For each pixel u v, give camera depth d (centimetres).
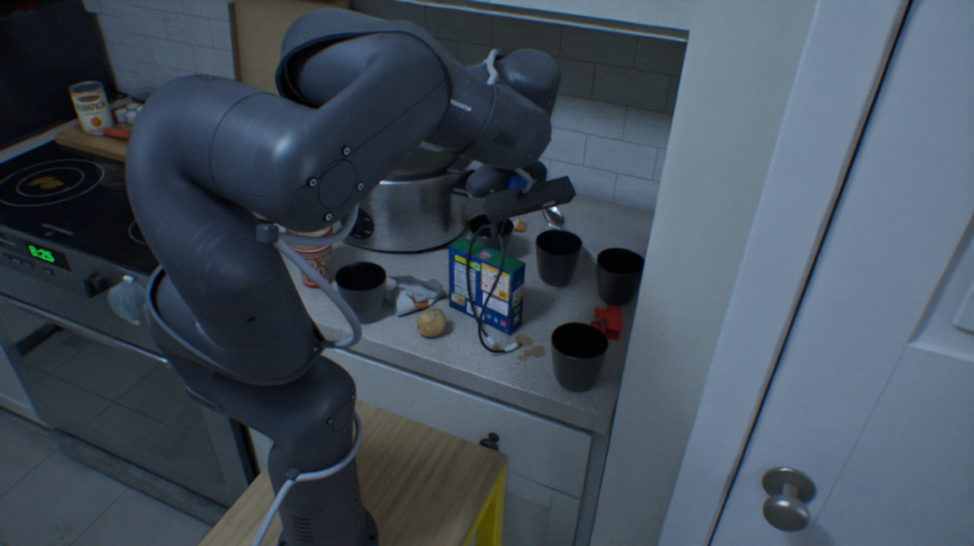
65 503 190.1
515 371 106.8
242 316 53.6
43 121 172.8
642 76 132.7
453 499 91.4
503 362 108.4
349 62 50.6
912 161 61.1
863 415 77.2
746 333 76.0
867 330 71.5
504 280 108.0
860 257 67.7
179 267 50.0
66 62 174.5
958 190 60.8
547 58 81.2
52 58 170.8
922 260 65.4
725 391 81.4
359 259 131.0
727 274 74.8
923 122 59.1
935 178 61.1
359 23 51.3
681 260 76.3
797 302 73.2
